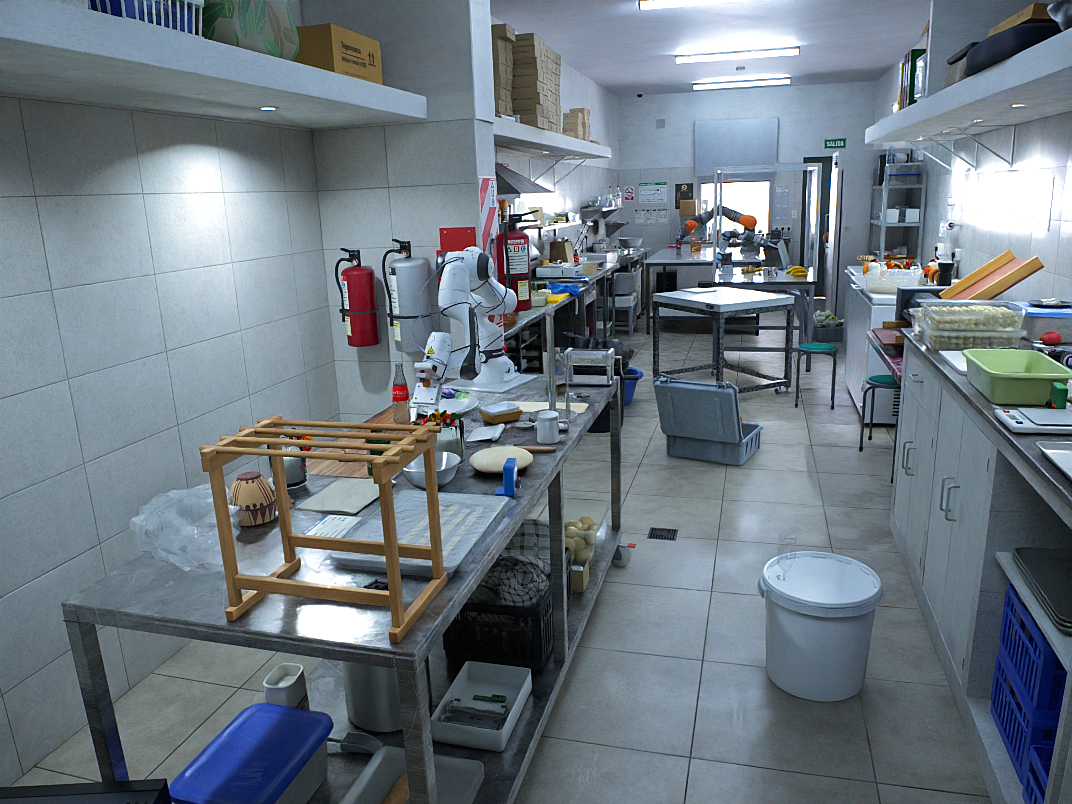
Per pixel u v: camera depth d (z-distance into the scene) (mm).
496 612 2437
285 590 1445
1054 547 2194
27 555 2317
